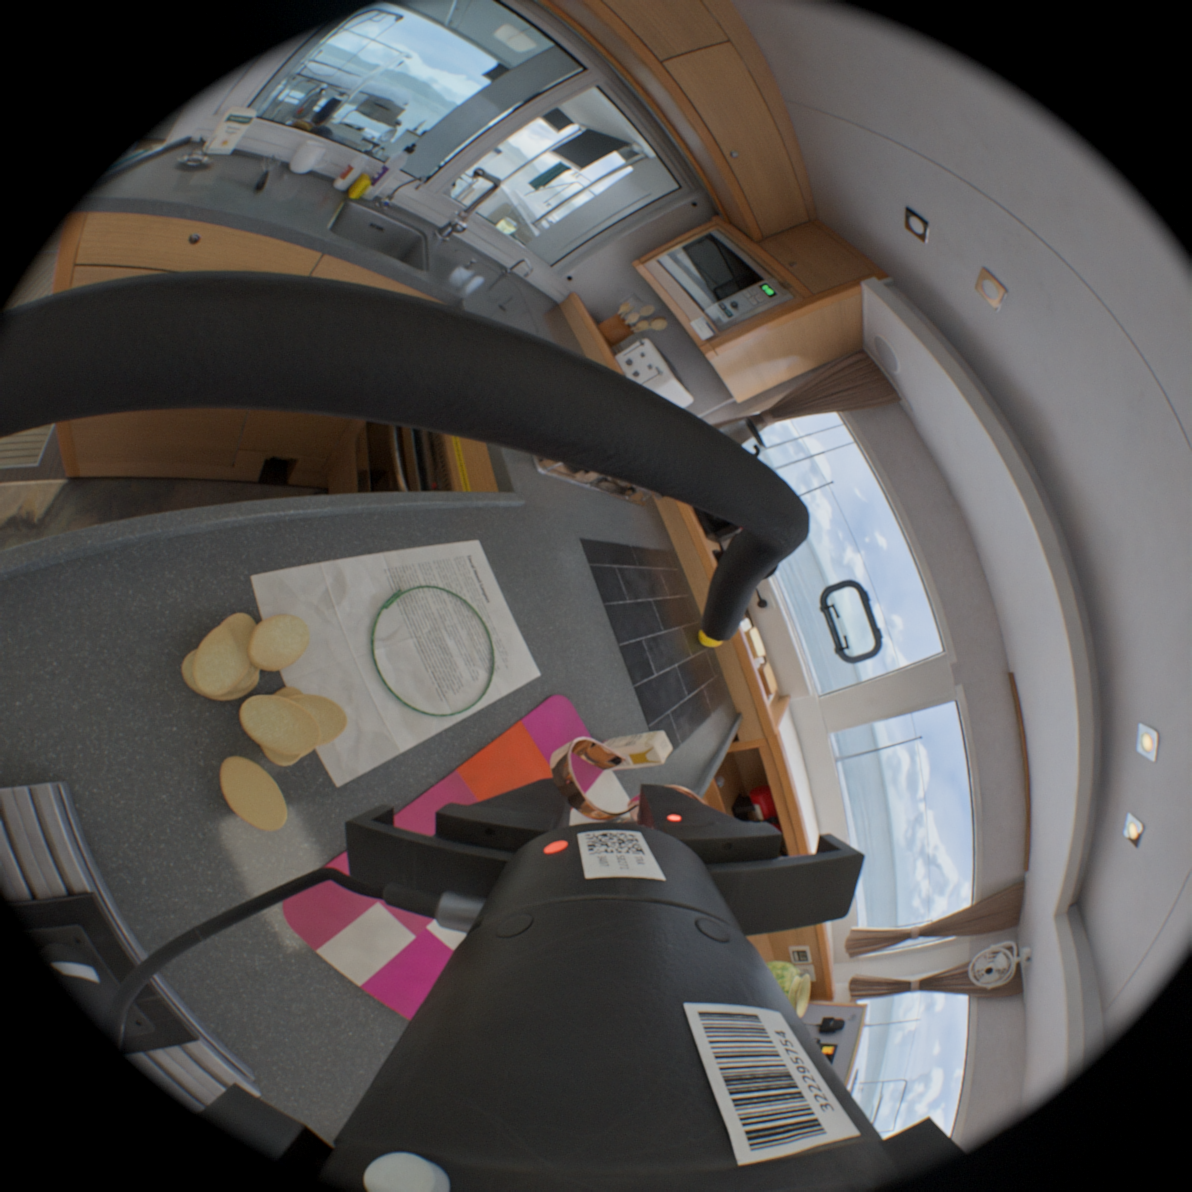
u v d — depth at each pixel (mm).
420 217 650
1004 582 798
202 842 130
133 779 103
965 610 988
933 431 887
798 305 808
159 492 593
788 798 975
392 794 284
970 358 567
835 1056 449
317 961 143
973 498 825
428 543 428
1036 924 401
